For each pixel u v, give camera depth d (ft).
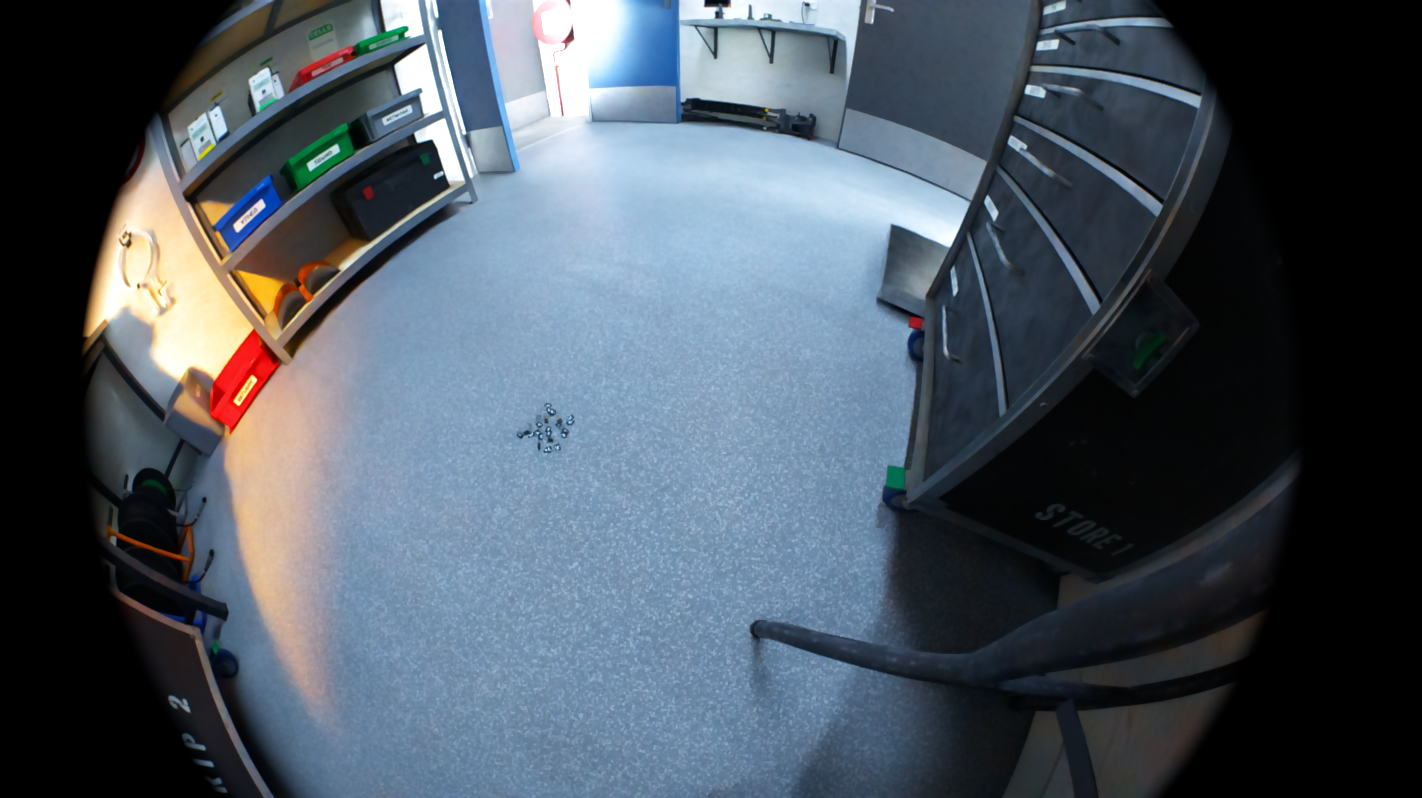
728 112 6.461
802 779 1.085
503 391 2.411
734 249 3.417
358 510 1.819
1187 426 0.377
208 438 1.792
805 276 3.173
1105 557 0.927
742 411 2.313
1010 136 1.147
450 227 4.144
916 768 1.014
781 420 2.273
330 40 1.385
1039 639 0.221
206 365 1.894
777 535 1.855
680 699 1.371
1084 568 1.071
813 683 1.393
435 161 3.724
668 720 1.306
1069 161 0.630
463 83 3.861
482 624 1.523
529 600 1.628
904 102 4.494
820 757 1.151
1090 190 0.536
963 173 4.810
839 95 5.639
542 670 1.418
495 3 4.596
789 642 1.084
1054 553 1.147
